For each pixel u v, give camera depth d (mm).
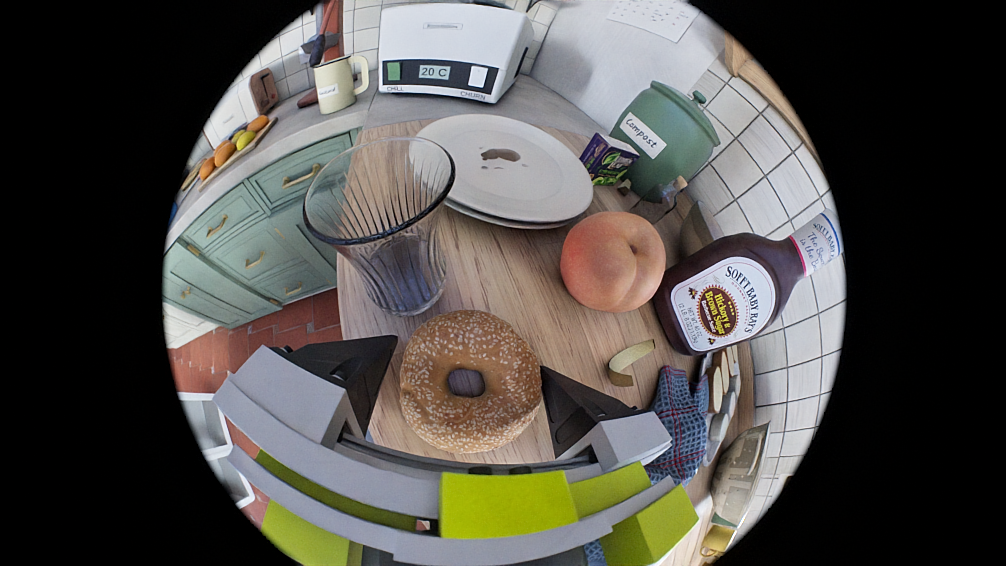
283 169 222
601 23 193
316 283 686
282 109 176
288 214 317
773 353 150
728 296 105
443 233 154
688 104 112
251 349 537
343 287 117
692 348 154
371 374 67
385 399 102
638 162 234
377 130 184
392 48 143
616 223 111
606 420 67
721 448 158
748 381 200
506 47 167
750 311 86
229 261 242
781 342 131
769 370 153
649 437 57
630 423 64
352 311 114
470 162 171
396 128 193
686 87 171
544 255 172
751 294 83
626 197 266
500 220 149
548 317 153
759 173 124
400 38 127
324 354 56
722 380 173
